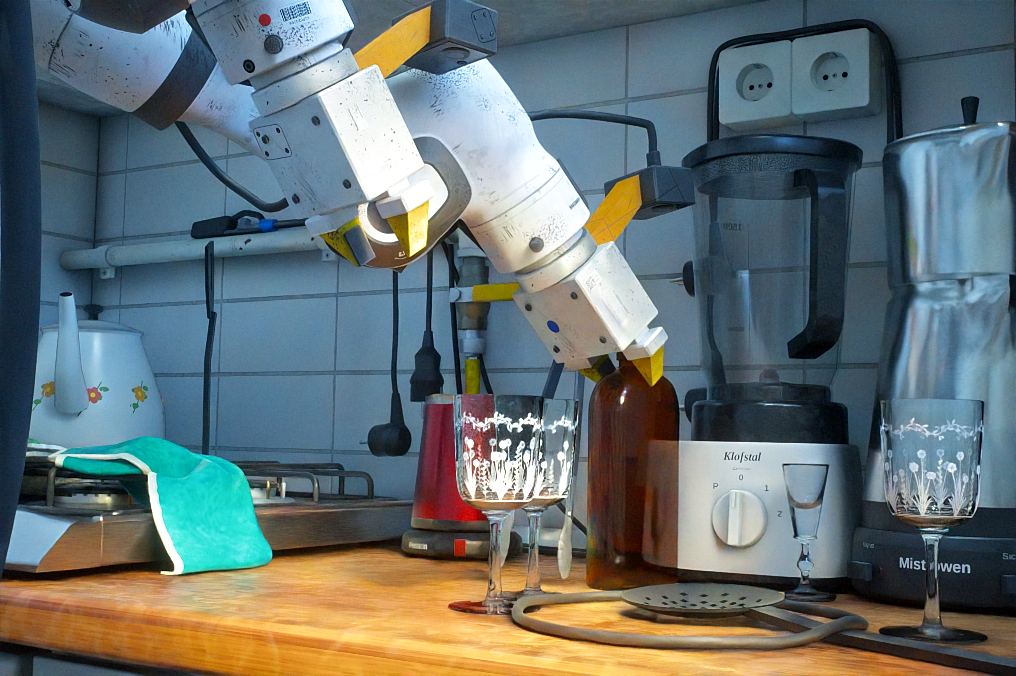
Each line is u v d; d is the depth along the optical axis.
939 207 0.966
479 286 1.353
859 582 0.987
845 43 1.197
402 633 0.768
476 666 0.709
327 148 0.781
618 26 1.375
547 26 1.380
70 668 0.920
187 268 1.712
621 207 1.046
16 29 0.233
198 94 0.962
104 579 1.013
